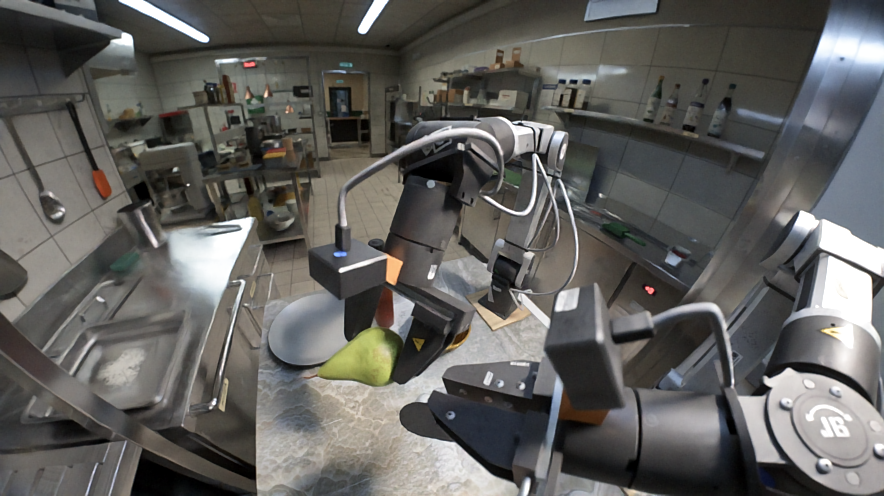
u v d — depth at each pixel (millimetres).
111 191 586
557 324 96
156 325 428
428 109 3497
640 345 1020
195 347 415
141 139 2955
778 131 674
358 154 6484
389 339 230
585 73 1554
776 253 156
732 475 59
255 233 959
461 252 2491
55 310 345
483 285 703
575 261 365
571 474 103
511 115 2406
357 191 3851
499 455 113
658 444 81
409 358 206
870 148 171
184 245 729
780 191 330
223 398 453
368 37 4058
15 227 269
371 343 222
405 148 134
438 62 3521
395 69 5199
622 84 1337
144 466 310
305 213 2546
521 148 289
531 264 523
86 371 296
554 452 105
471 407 147
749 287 414
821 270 97
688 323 563
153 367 352
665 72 1074
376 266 164
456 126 186
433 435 355
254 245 917
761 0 540
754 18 598
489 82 2583
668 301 883
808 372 67
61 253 397
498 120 243
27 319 268
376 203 3454
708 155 999
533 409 144
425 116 3540
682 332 580
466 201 203
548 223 1435
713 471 64
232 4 2008
